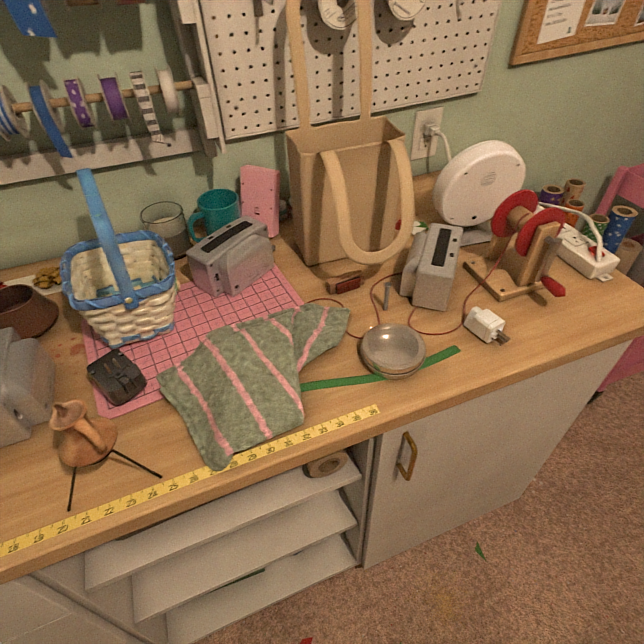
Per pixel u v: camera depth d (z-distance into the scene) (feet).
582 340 2.298
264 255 2.653
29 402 1.926
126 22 2.287
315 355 2.196
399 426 2.078
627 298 2.511
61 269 2.196
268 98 2.735
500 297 2.491
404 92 3.049
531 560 4.236
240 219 2.709
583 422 5.261
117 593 2.801
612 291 2.556
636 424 5.229
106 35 2.291
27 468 1.882
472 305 2.507
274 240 3.020
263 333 2.259
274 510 2.626
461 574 4.163
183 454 1.902
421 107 3.233
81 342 2.389
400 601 4.023
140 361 2.269
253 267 2.618
